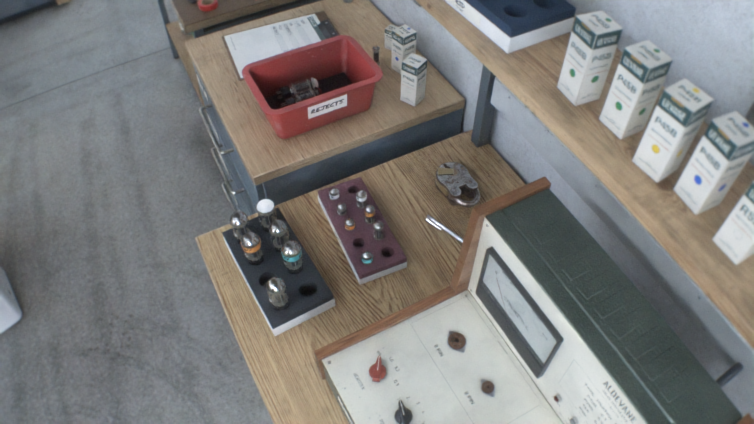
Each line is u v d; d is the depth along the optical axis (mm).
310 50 1430
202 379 1979
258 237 1125
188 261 2288
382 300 1167
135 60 3118
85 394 1922
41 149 2683
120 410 1893
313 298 1118
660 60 667
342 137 1384
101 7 3490
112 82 2999
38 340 2045
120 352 2031
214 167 2607
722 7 729
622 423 754
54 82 3012
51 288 2191
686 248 641
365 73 1419
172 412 1898
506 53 863
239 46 1607
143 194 2504
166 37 3252
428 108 1451
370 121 1419
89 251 2309
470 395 956
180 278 2237
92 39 3263
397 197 1335
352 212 1263
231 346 2062
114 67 3082
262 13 1904
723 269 622
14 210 2440
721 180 626
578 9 997
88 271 2247
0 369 1960
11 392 1906
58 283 2207
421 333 1029
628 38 918
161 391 1944
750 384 862
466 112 1519
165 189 2523
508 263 897
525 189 937
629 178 708
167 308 2152
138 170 2594
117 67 3081
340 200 1284
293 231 1272
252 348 1097
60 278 2222
